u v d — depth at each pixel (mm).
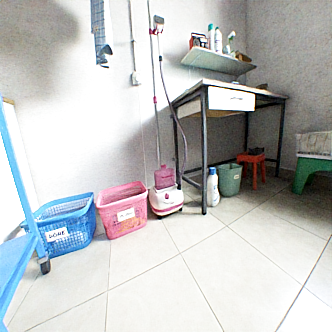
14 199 669
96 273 567
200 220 872
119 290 493
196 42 1032
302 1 1025
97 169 1031
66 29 802
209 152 1549
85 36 856
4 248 441
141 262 610
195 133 1415
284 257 535
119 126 1060
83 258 650
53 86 821
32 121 798
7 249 436
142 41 1032
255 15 1413
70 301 460
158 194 936
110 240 767
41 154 847
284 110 1268
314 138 853
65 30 800
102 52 634
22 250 428
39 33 744
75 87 879
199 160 1496
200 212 962
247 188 1240
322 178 1070
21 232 685
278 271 485
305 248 556
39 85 786
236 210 924
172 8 1096
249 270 509
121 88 1020
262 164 1281
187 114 1027
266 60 1388
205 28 1277
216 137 1567
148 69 1091
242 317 376
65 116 879
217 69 1372
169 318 398
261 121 1553
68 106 878
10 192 649
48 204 800
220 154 1642
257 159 1155
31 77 761
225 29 1396
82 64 876
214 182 965
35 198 842
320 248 543
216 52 1081
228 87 811
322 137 813
